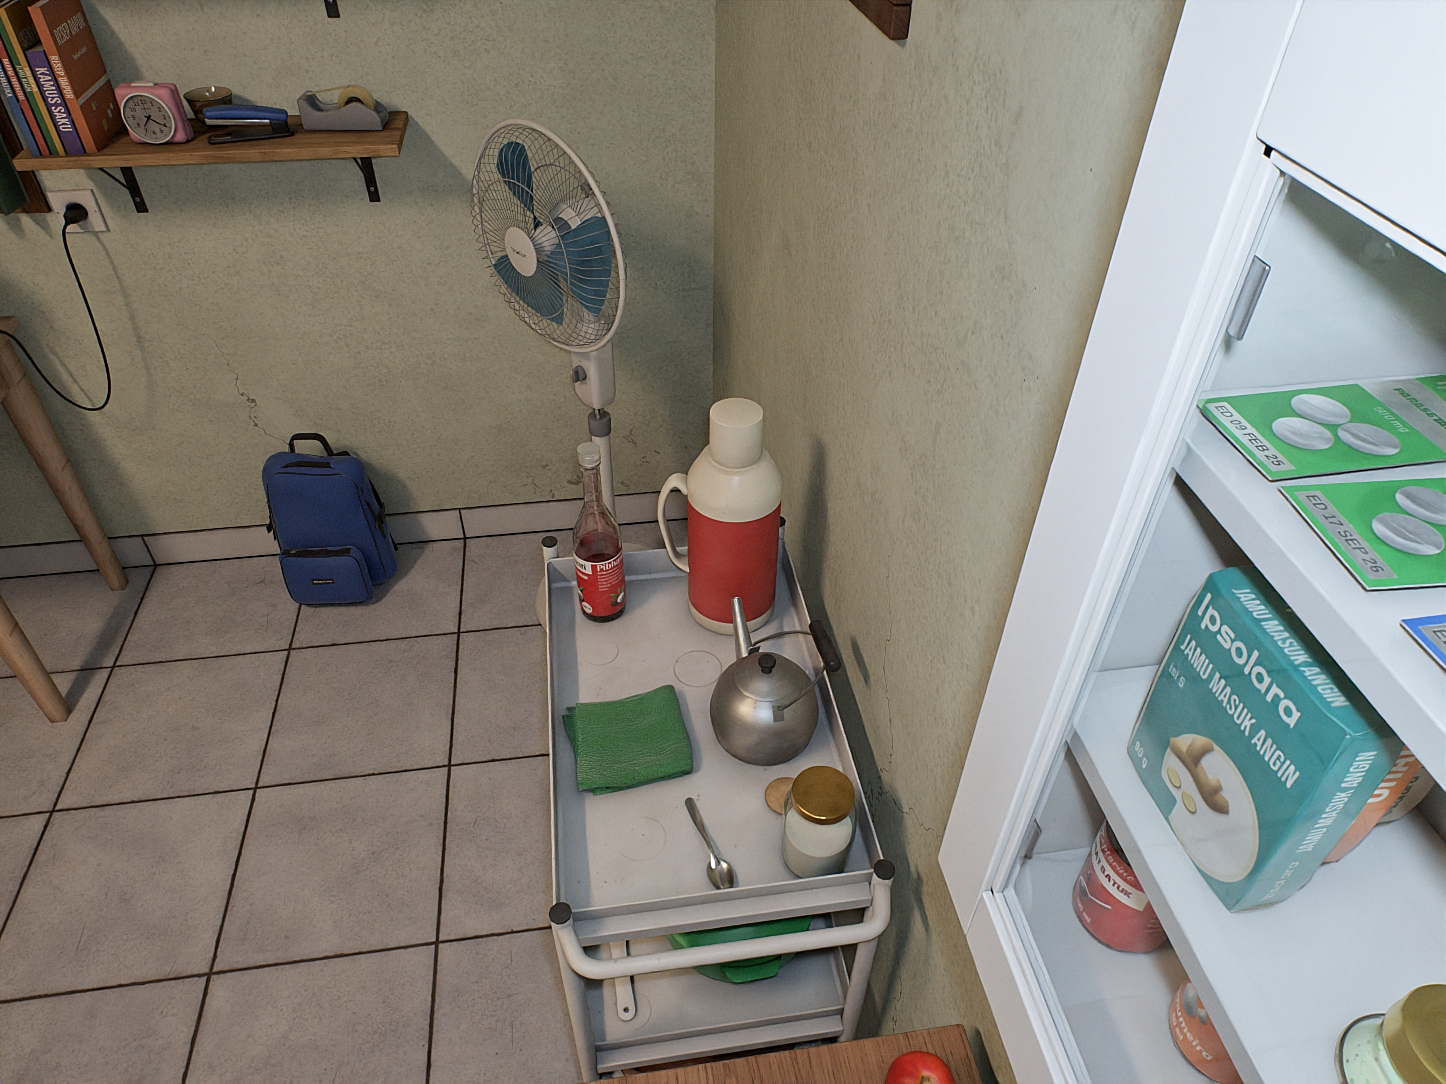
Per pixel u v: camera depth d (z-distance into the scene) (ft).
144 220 6.585
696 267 7.409
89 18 5.796
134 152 5.749
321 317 7.218
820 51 3.863
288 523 7.665
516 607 8.117
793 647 4.471
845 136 3.625
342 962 5.836
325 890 6.185
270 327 7.208
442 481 8.330
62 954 5.851
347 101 5.983
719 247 7.034
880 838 4.037
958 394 2.748
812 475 4.690
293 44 6.043
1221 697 1.055
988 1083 3.012
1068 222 2.052
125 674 7.514
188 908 6.081
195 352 7.246
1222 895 1.102
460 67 6.269
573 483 8.553
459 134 6.532
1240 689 1.023
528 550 8.659
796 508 5.140
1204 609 1.067
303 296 7.093
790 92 4.430
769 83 4.857
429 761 6.940
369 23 6.032
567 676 4.322
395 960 5.849
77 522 7.704
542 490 8.551
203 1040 5.489
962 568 2.838
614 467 8.508
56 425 7.458
